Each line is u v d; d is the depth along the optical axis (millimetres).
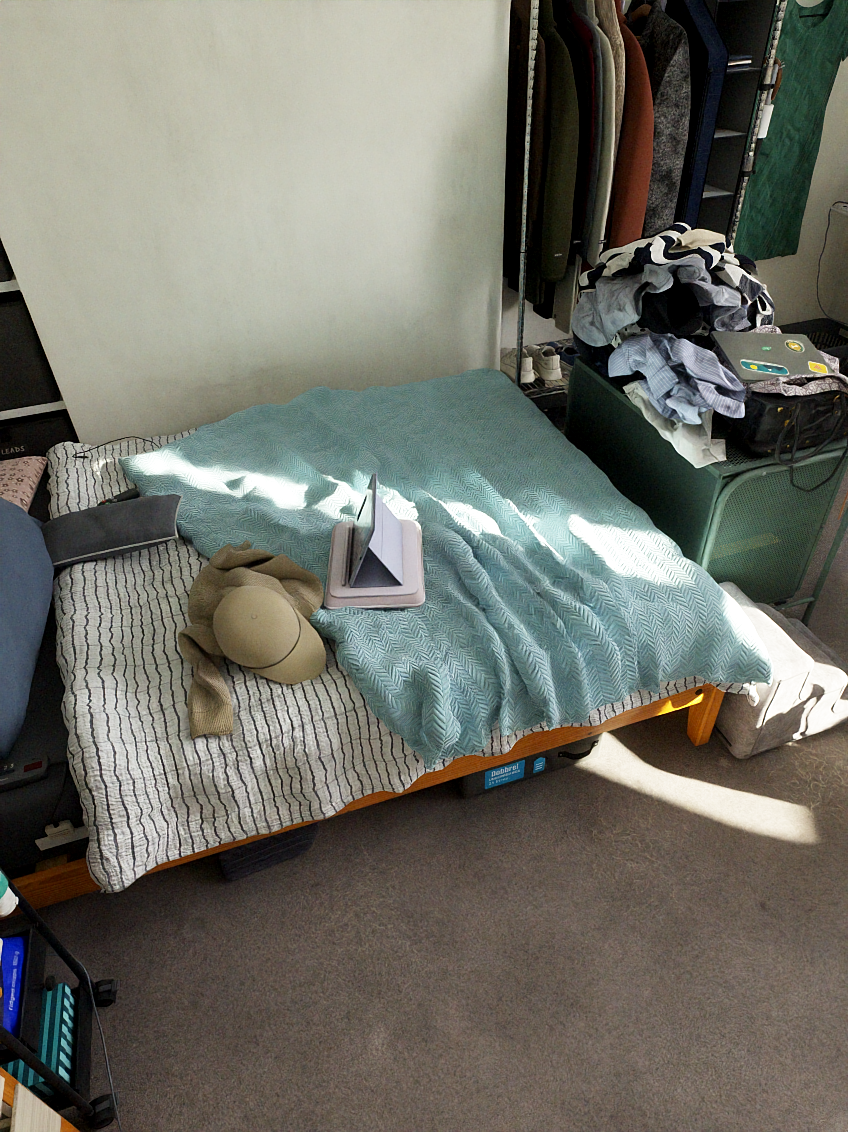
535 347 3098
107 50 1944
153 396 2535
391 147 2302
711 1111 1365
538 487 2055
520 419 2416
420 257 2539
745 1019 1481
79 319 2315
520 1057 1447
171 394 2551
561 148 2209
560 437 2308
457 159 2385
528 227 2515
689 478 1948
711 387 1754
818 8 2774
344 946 1629
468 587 1715
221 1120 1387
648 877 1722
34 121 1984
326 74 2131
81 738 1399
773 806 1852
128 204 2169
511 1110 1380
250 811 1523
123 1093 1429
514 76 2416
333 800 1550
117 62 1965
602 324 2064
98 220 2170
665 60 2295
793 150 3043
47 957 1639
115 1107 1368
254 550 1775
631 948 1599
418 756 1584
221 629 1501
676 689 1765
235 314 2457
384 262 2510
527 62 2296
